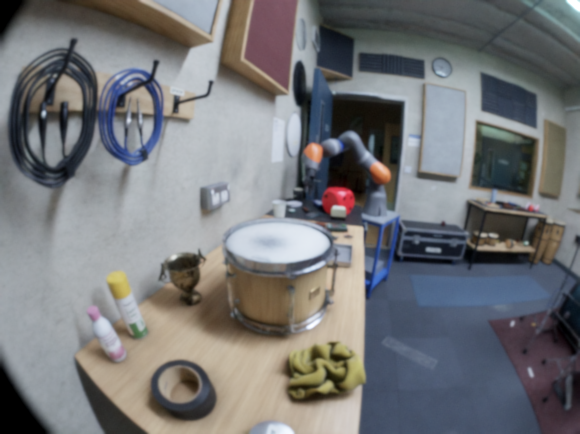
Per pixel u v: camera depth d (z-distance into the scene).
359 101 6.472
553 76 1.675
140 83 0.310
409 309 1.722
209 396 0.225
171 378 0.244
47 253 0.182
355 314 0.528
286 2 0.941
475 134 2.426
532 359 0.793
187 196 0.668
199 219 0.745
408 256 2.783
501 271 2.215
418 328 1.472
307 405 0.268
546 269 2.031
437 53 2.282
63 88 0.171
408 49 2.357
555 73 1.521
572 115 1.688
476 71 2.210
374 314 1.680
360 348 0.411
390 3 1.748
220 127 0.805
